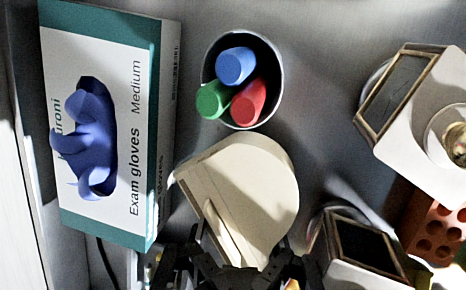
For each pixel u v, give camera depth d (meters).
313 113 0.276
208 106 0.154
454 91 0.161
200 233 0.244
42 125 0.303
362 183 0.290
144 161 0.260
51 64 0.247
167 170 0.319
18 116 0.274
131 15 0.215
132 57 0.227
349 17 0.241
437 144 0.170
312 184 0.303
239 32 0.185
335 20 0.244
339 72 0.258
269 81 0.233
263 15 0.256
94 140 0.256
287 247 0.243
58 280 0.370
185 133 0.316
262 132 0.295
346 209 0.298
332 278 0.227
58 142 0.231
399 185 0.282
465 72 0.156
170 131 0.304
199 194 0.248
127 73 0.233
